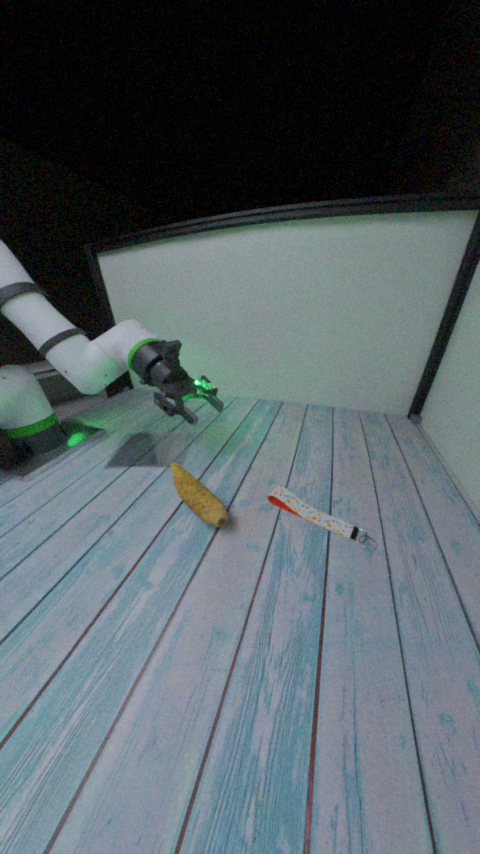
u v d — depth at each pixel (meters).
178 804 0.139
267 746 0.166
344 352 0.715
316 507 0.425
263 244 0.606
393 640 0.232
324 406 0.840
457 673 0.200
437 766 0.150
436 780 0.144
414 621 0.247
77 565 0.317
